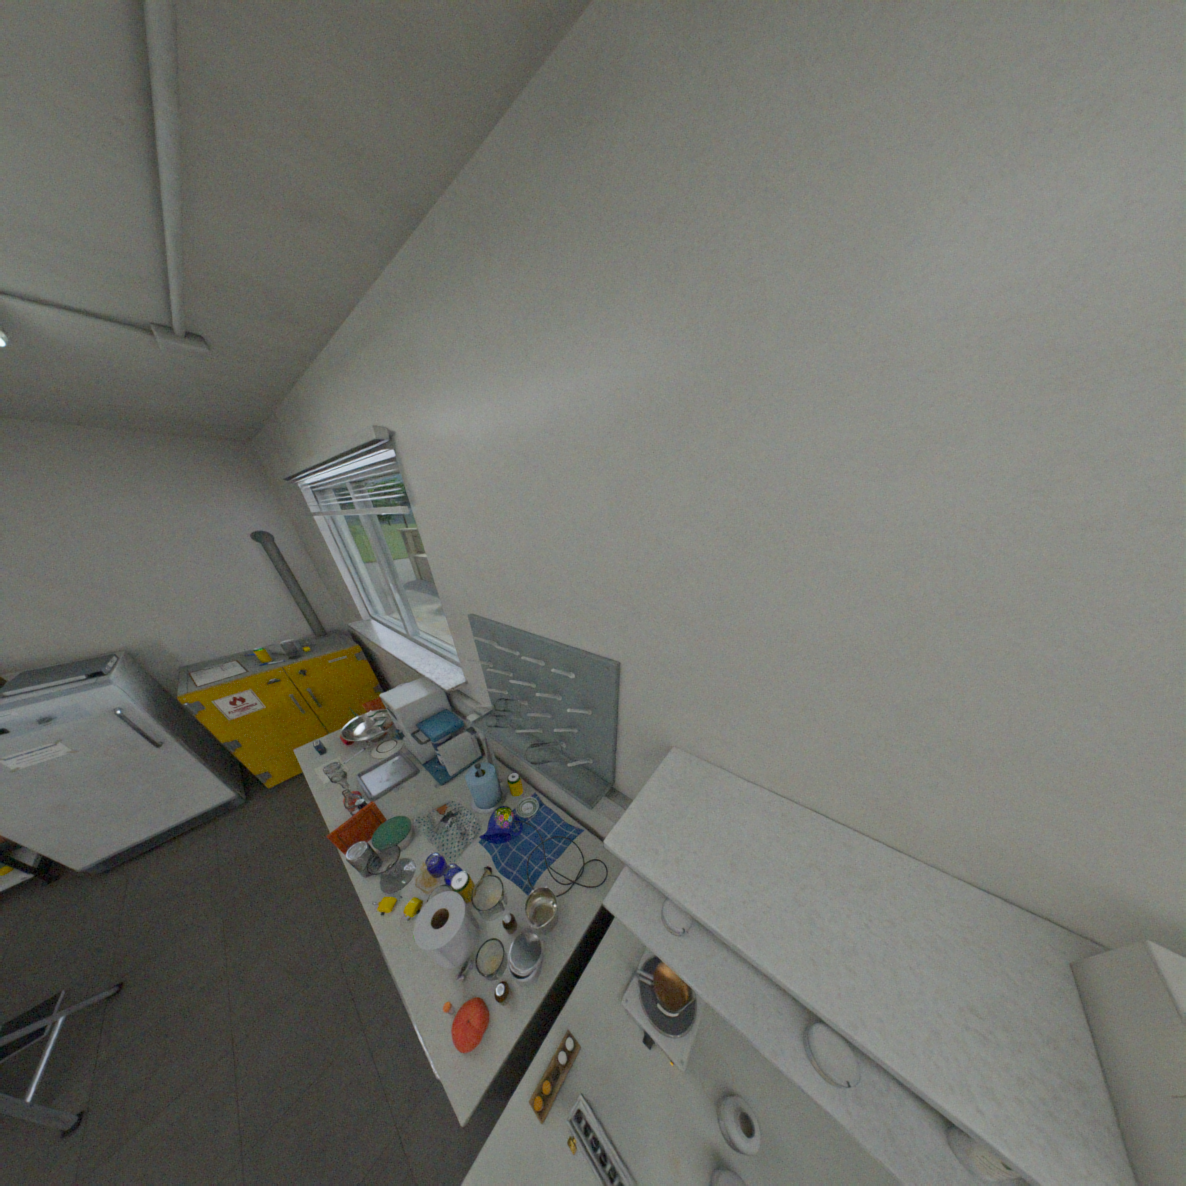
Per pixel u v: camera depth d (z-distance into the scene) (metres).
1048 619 0.283
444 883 1.010
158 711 1.748
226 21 0.301
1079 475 0.243
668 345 0.374
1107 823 0.316
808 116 0.249
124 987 1.277
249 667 2.011
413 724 1.353
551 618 0.763
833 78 0.236
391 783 1.388
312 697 2.138
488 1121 0.978
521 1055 0.800
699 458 0.405
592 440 0.489
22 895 1.601
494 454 0.640
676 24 0.270
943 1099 0.269
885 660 0.374
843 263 0.269
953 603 0.317
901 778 0.420
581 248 0.387
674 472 0.433
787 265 0.289
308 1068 1.080
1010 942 0.364
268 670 1.965
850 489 0.328
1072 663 0.286
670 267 0.342
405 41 0.317
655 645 0.591
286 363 0.971
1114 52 0.179
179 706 2.054
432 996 0.774
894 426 0.291
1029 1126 0.257
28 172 0.427
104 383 1.082
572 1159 0.575
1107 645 0.269
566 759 1.000
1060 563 0.266
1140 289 0.202
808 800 0.527
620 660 0.671
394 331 0.669
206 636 2.102
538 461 0.576
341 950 1.371
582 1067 0.670
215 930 1.448
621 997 0.765
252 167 0.427
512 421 0.573
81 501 1.610
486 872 1.023
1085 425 0.233
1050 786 0.331
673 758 0.645
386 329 0.683
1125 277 0.203
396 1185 0.888
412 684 1.444
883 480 0.310
